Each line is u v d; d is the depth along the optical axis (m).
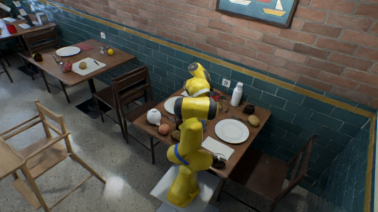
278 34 1.474
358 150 1.324
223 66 1.878
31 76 3.234
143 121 1.655
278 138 1.936
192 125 1.006
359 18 1.183
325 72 1.427
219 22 1.683
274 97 1.746
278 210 1.893
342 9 1.206
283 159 2.030
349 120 1.495
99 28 2.644
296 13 1.345
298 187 2.081
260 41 1.577
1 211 1.771
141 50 2.401
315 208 1.553
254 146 2.163
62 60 2.339
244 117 1.753
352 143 1.505
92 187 1.973
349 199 1.094
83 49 2.565
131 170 2.137
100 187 1.978
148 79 2.162
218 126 1.630
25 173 1.360
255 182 1.604
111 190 1.961
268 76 1.681
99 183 2.008
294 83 1.589
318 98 1.542
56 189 1.940
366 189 0.980
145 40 2.279
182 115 1.037
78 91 3.116
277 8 1.385
